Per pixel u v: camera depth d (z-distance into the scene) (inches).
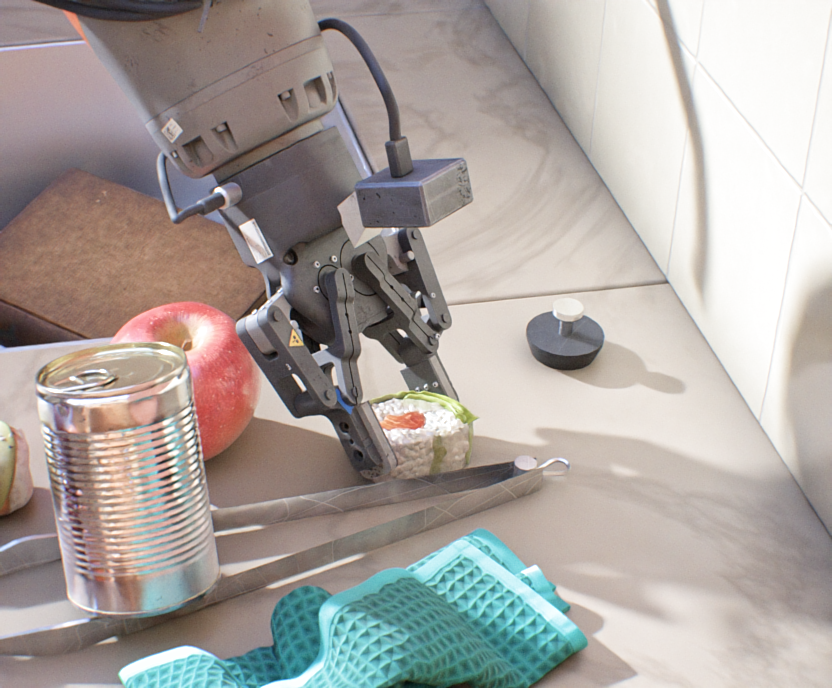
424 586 35.21
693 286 44.70
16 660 34.57
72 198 54.07
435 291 40.77
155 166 58.74
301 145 37.69
